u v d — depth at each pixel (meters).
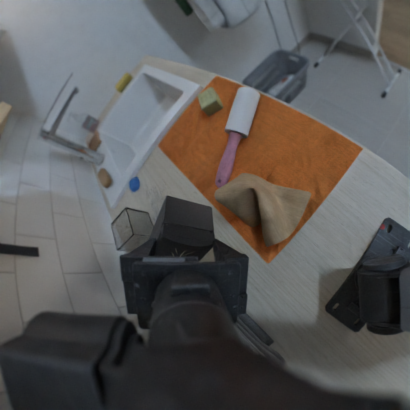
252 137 0.409
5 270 0.189
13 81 0.418
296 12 1.142
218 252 0.240
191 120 0.500
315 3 1.047
